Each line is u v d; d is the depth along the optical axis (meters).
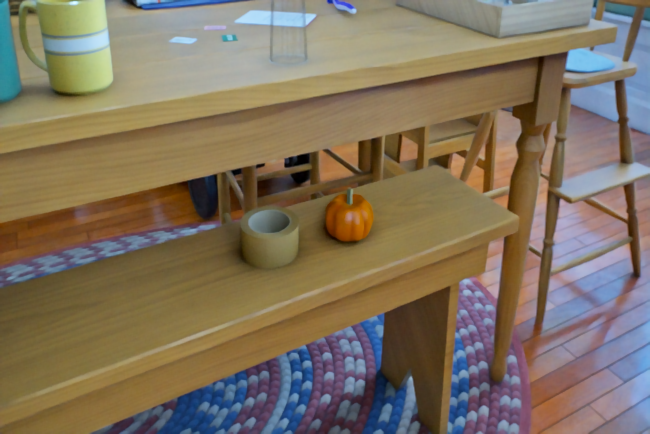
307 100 0.931
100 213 2.189
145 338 0.862
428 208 1.208
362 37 1.039
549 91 1.191
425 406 1.338
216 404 1.401
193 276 0.996
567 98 1.602
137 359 0.832
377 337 1.610
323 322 1.023
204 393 1.430
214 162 0.885
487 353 1.561
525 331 1.648
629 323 1.682
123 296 0.947
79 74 0.741
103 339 0.860
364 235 1.089
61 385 0.786
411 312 1.325
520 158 1.267
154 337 0.865
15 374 0.798
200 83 0.803
